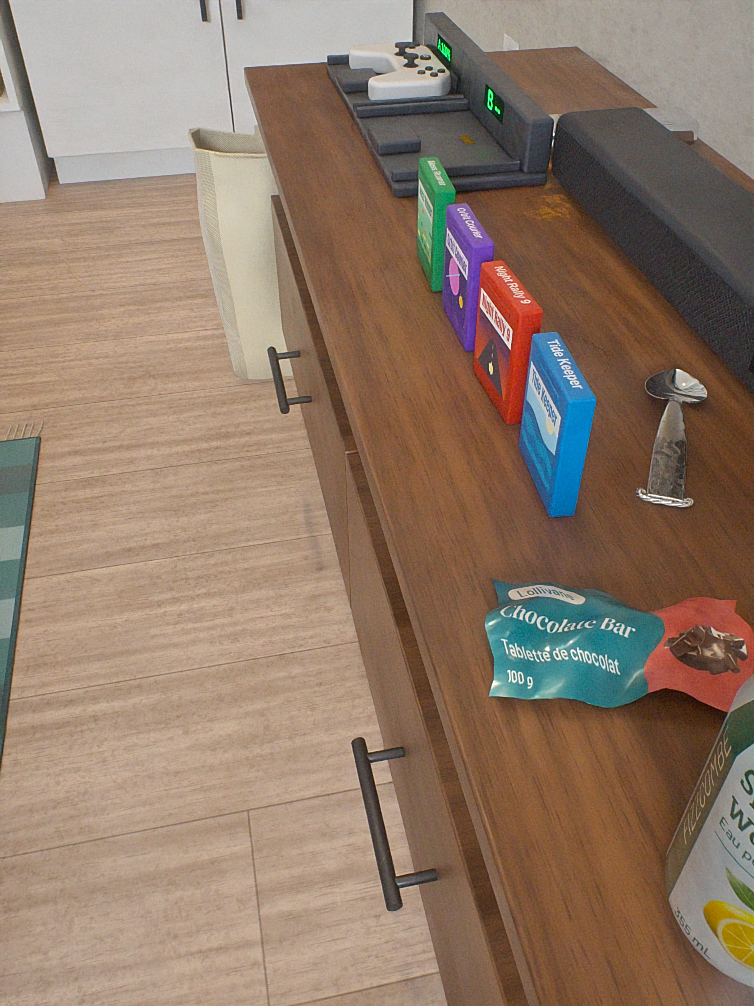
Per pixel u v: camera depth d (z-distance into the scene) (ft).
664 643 1.313
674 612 1.344
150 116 6.167
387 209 2.543
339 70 3.266
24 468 4.052
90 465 4.099
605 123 2.490
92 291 5.326
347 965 2.467
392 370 1.923
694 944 0.982
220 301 4.385
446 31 3.228
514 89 2.734
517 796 1.169
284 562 3.633
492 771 1.196
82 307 5.183
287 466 4.094
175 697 3.136
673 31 3.121
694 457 1.699
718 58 2.883
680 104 3.143
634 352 1.977
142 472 4.061
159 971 2.455
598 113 2.552
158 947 2.502
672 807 1.157
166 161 6.592
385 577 2.147
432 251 2.115
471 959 1.669
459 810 1.693
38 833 2.756
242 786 2.877
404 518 1.571
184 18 5.818
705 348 1.990
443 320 2.081
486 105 2.863
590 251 2.346
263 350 4.521
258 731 3.032
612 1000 0.984
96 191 6.433
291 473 4.057
